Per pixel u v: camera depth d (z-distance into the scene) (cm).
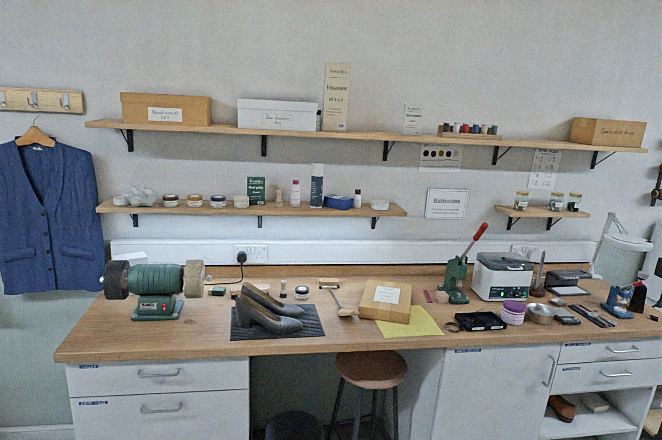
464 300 184.3
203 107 158.3
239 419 154.1
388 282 189.9
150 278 153.8
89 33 161.3
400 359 188.4
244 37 170.6
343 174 193.7
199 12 165.4
